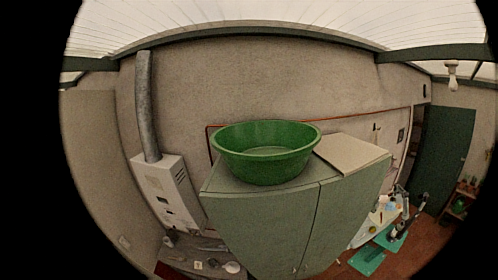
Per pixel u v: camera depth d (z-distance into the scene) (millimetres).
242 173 295
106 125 301
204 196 236
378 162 346
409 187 1247
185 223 403
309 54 658
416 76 962
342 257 687
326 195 305
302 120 644
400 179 1667
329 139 602
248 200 259
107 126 309
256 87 615
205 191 255
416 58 422
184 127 551
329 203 313
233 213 253
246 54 595
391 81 824
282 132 586
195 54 541
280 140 580
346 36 703
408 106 884
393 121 862
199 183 577
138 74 361
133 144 462
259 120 612
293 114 661
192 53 537
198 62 548
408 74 903
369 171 338
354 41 661
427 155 1067
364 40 738
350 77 722
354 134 758
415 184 1135
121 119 429
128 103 447
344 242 394
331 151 471
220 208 245
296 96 658
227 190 275
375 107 788
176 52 515
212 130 584
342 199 324
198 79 554
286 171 295
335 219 332
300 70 654
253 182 300
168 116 527
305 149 279
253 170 278
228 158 293
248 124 578
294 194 282
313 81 672
